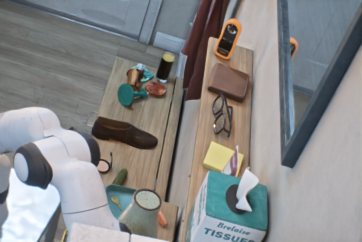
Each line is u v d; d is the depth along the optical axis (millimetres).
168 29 4300
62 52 4034
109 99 3068
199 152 1410
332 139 949
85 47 4143
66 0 4249
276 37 1546
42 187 1540
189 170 2345
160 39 4337
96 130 2826
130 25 4313
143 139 2867
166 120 3073
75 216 1493
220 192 1152
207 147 1431
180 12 4214
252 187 1117
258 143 1408
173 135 3006
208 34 2422
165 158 2875
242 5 2256
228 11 2589
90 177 1508
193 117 2695
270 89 1448
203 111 1523
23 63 3844
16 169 1540
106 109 3007
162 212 2174
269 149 1299
